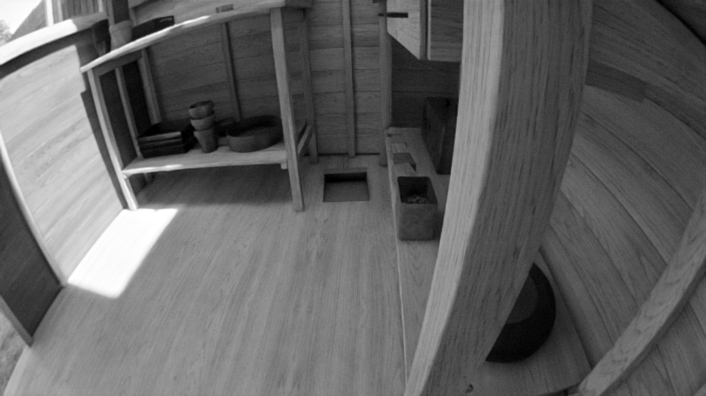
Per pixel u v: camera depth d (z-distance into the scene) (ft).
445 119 3.658
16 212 2.316
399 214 2.734
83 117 3.669
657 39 0.296
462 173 0.598
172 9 4.447
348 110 5.376
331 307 3.119
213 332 2.869
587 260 1.943
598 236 1.803
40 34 2.221
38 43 2.206
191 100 5.529
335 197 4.784
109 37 3.353
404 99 5.272
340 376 2.482
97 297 3.152
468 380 0.900
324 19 4.592
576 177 2.130
